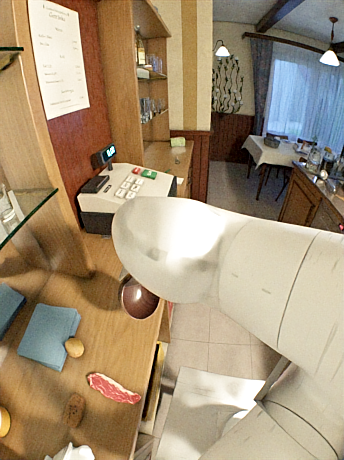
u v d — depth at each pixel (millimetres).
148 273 127
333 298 59
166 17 1195
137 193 749
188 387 431
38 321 456
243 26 2208
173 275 117
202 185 2230
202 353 1189
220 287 119
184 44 1344
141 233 135
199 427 349
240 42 2407
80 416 295
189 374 458
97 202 691
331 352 54
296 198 1458
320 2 932
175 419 368
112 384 360
